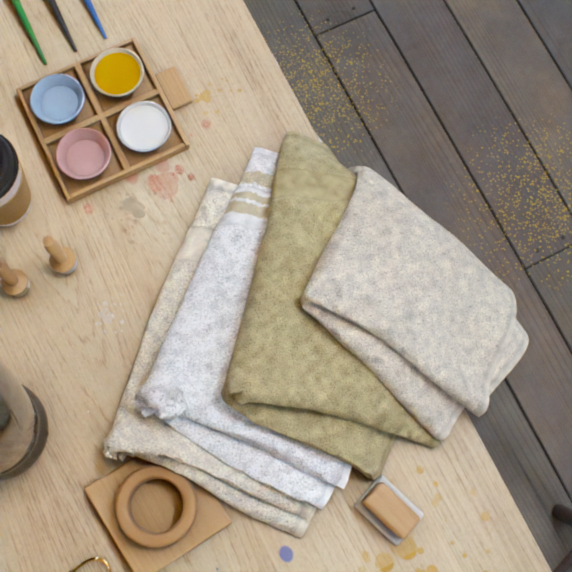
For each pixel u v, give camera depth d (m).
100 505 0.751
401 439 0.784
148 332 0.783
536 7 1.847
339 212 0.787
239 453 0.749
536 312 1.702
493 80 1.808
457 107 1.790
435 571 0.759
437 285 0.770
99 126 0.832
